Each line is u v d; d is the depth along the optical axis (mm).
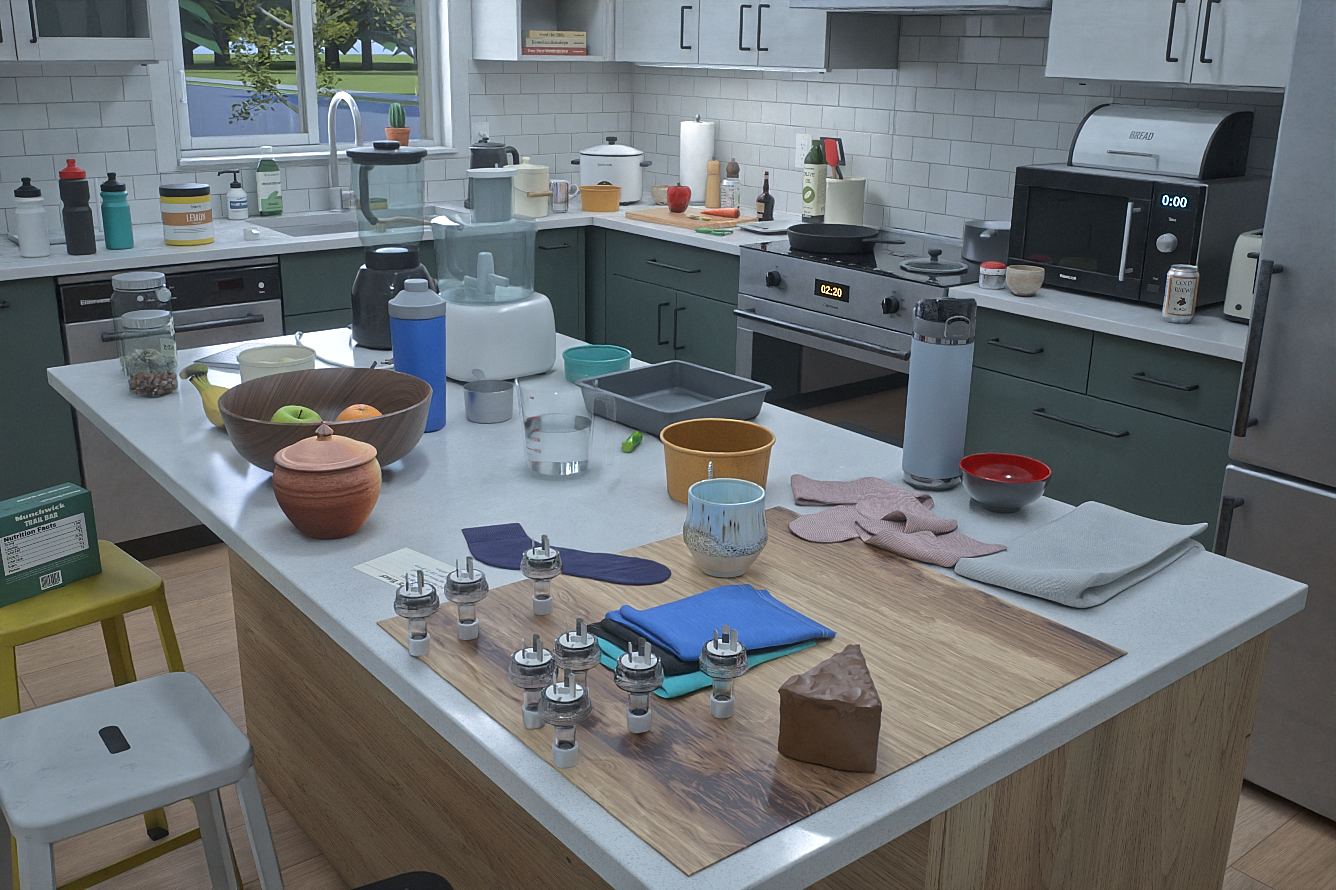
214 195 3969
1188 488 2651
